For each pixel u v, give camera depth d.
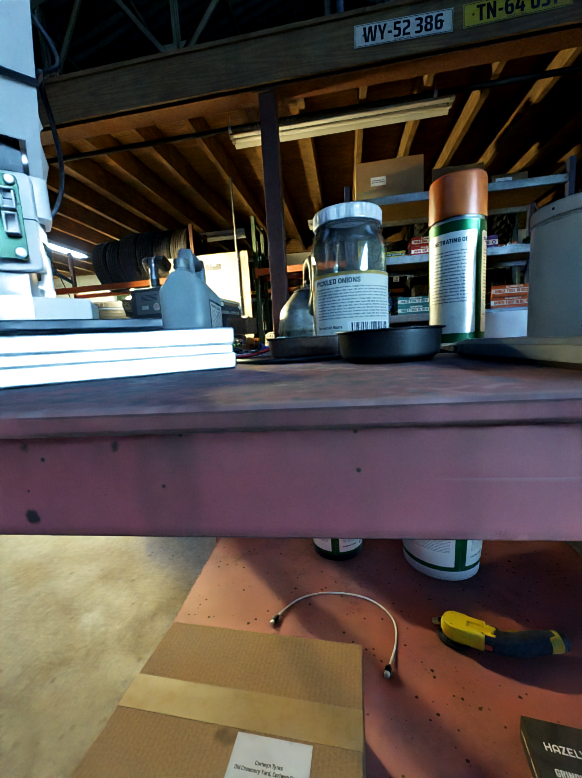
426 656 0.724
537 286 0.343
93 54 4.353
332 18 1.842
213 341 0.234
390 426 0.086
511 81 1.919
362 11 1.814
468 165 2.360
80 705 0.856
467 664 0.701
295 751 0.413
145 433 0.094
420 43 1.805
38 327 0.174
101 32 4.143
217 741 0.429
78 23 3.992
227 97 2.033
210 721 0.452
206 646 0.567
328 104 2.504
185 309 0.774
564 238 0.313
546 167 3.510
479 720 0.598
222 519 0.128
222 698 0.481
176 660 0.545
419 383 0.110
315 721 0.445
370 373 0.152
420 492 0.117
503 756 0.546
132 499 0.131
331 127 2.334
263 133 2.035
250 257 5.842
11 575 1.391
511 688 0.649
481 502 0.115
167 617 1.123
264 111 2.016
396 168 2.395
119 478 0.130
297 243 5.663
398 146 3.084
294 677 0.505
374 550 1.097
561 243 0.315
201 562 1.401
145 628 1.083
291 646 0.557
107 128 2.247
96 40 4.245
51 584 1.321
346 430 0.117
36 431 0.097
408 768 0.538
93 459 0.130
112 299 6.411
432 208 0.404
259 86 2.042
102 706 0.851
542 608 0.830
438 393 0.089
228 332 0.239
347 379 0.134
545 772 0.489
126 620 1.120
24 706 0.862
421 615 0.831
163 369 0.219
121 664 0.963
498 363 0.163
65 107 2.169
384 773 0.533
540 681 0.658
